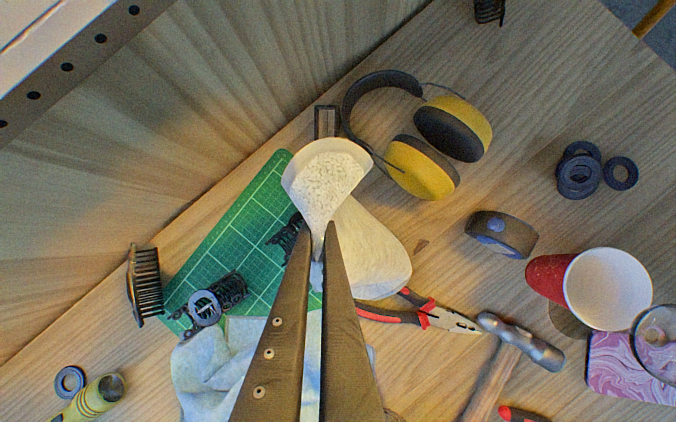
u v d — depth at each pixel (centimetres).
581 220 40.8
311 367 37.0
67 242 34.4
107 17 17.3
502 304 40.6
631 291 31.0
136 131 28.4
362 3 36.0
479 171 42.4
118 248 42.9
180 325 43.5
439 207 42.4
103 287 45.1
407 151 35.8
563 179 39.9
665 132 41.0
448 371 40.4
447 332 40.9
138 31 19.0
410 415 40.3
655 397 36.8
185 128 32.6
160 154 33.2
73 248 36.0
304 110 45.1
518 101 42.8
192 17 23.3
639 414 38.2
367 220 27.8
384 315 39.5
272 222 43.8
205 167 41.4
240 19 26.3
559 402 39.1
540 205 41.4
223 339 41.5
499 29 44.0
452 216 42.1
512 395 39.6
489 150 42.6
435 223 42.2
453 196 42.4
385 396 40.7
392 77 41.3
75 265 39.1
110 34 18.1
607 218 40.6
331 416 6.5
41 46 7.7
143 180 34.8
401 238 42.4
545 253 40.8
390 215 42.8
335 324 8.4
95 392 39.3
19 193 25.3
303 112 45.1
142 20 18.6
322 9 32.2
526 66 43.2
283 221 43.6
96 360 44.2
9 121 18.1
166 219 45.5
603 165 41.2
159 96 27.0
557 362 36.7
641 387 37.1
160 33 22.6
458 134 35.2
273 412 6.5
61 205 29.5
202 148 37.5
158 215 43.1
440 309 39.7
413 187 36.8
